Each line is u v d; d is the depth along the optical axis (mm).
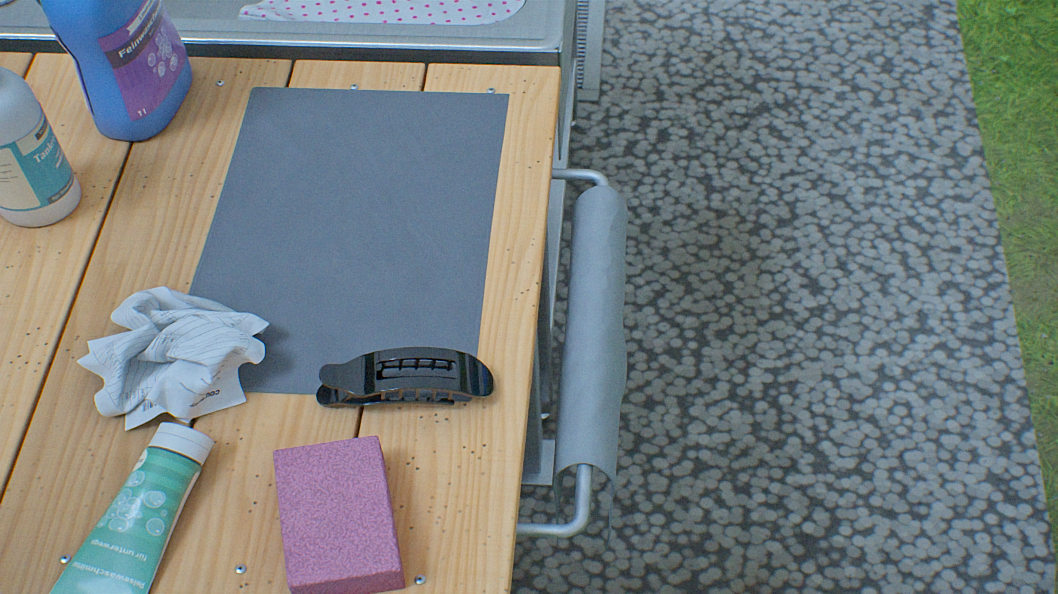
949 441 2003
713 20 2609
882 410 2042
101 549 1016
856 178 2338
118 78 1237
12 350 1156
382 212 1236
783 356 2111
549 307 1826
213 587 1010
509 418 1092
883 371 2086
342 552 981
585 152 2404
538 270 1188
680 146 2403
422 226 1224
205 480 1068
